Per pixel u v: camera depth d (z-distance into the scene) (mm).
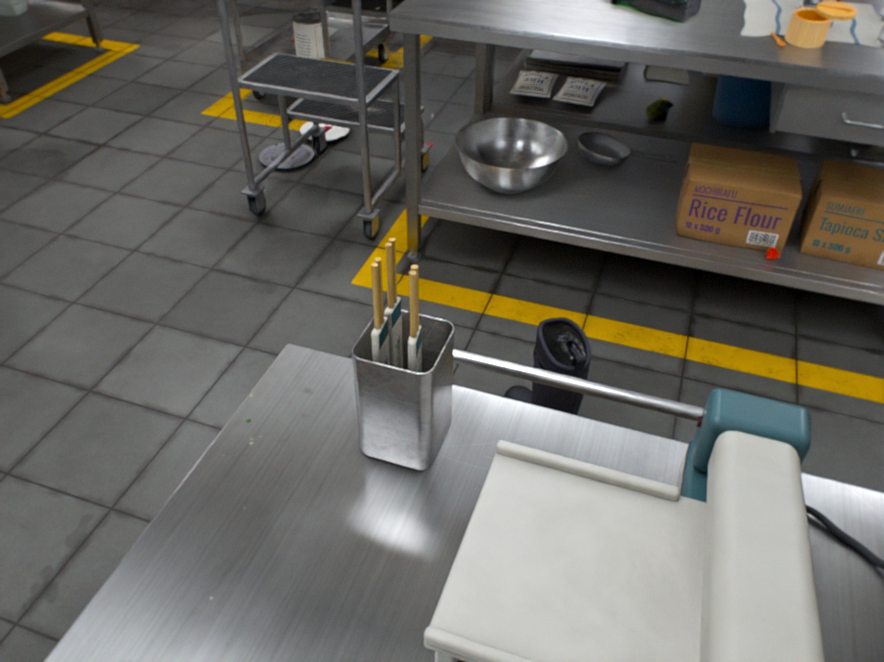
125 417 1961
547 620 534
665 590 552
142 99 3470
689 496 621
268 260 2503
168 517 676
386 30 3673
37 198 2794
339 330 2233
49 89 3548
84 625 597
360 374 657
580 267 2486
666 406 808
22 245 2559
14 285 2388
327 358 838
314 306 2318
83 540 1678
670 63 1816
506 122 2516
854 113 1764
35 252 2528
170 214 2716
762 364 2134
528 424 765
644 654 515
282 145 3109
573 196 2403
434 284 2409
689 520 599
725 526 495
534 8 2013
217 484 704
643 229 2259
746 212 2117
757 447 568
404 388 649
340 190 2855
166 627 597
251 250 2546
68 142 3138
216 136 3190
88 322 2252
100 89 3552
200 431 1926
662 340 2209
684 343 2200
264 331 2227
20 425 1937
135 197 2804
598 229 2257
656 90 3046
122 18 4313
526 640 522
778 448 569
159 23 4254
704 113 2884
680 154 2627
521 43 1907
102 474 1818
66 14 3695
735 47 1804
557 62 3143
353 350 655
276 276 2435
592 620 534
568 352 1695
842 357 2159
